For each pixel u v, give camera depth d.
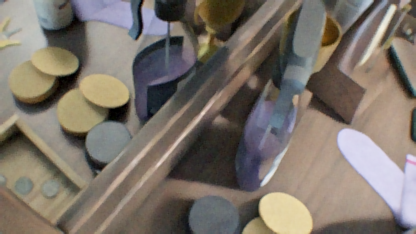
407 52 0.628
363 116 0.545
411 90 0.569
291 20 0.399
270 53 0.606
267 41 0.543
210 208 0.408
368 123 0.538
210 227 0.395
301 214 0.438
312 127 0.527
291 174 0.483
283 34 0.385
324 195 0.468
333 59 0.496
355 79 0.487
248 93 0.555
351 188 0.475
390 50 0.635
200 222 0.398
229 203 0.412
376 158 0.500
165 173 0.456
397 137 0.526
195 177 0.473
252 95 0.554
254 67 0.561
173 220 0.439
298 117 0.481
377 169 0.489
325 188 0.474
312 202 0.462
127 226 0.431
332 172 0.487
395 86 0.585
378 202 0.465
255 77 0.574
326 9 0.687
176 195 0.458
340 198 0.466
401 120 0.545
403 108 0.559
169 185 0.465
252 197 0.462
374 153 0.505
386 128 0.534
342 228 0.443
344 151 0.505
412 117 0.550
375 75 0.494
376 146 0.513
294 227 0.417
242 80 0.540
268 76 0.577
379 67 0.504
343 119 0.539
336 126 0.531
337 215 0.453
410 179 0.482
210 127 0.517
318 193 0.469
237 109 0.537
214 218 0.401
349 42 0.464
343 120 0.538
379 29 0.436
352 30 0.452
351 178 0.484
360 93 0.488
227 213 0.405
